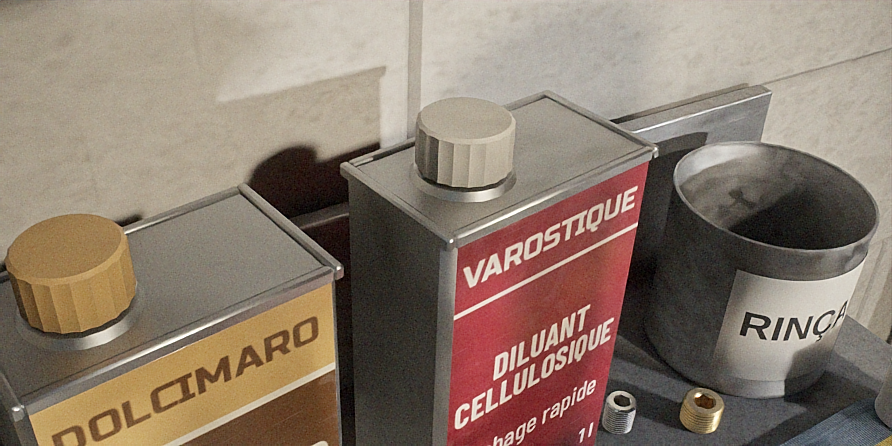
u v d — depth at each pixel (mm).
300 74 398
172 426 269
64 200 368
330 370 304
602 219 350
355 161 334
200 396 271
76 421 244
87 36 339
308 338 289
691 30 515
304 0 380
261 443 299
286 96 400
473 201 316
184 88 372
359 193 331
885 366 513
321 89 407
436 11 418
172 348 254
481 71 450
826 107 632
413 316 331
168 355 255
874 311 865
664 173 540
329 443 322
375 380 374
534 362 368
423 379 342
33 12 323
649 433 469
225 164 401
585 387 407
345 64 407
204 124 385
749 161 525
